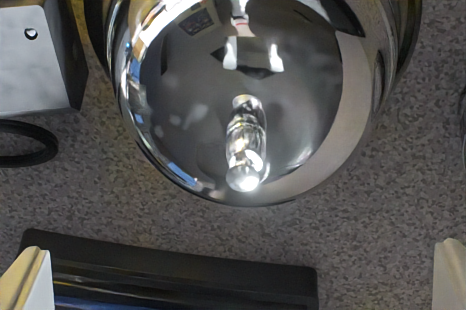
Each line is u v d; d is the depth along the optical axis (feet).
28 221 0.999
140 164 0.945
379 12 0.737
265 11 0.679
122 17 0.732
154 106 0.719
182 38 0.690
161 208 0.980
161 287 0.990
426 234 0.985
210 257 1.013
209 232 0.997
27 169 0.956
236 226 0.990
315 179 0.757
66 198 0.977
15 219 0.999
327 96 0.705
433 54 0.852
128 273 0.983
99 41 0.820
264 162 0.736
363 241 0.995
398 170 0.935
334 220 0.979
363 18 0.712
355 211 0.970
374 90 0.730
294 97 0.700
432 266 1.012
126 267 0.989
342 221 0.979
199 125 0.717
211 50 0.686
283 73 0.690
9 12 0.759
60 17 0.799
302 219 0.980
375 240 0.993
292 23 0.682
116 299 0.986
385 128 0.904
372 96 0.730
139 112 0.731
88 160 0.945
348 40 0.700
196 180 0.757
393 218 0.973
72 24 0.833
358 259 1.011
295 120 0.711
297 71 0.691
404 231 0.984
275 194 0.763
